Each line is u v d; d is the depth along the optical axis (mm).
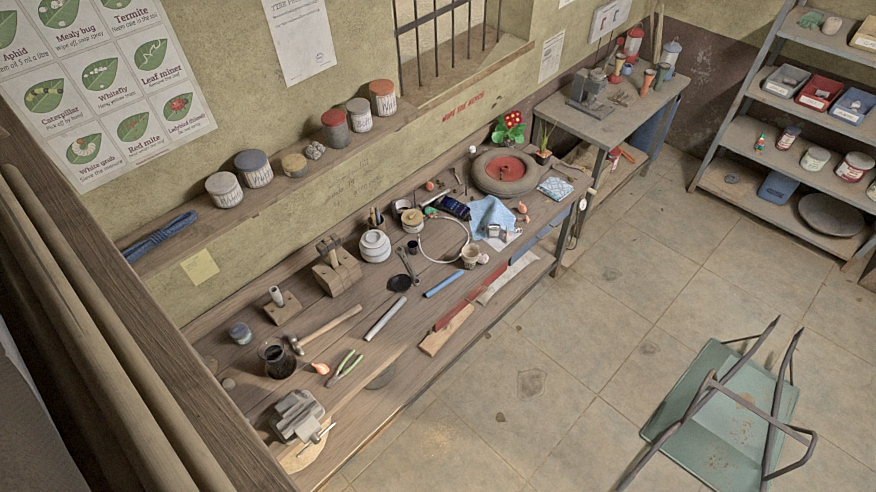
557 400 2642
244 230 1839
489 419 2581
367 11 1703
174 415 485
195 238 1488
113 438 468
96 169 1337
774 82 2887
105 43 1194
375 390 2484
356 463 2448
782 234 3373
